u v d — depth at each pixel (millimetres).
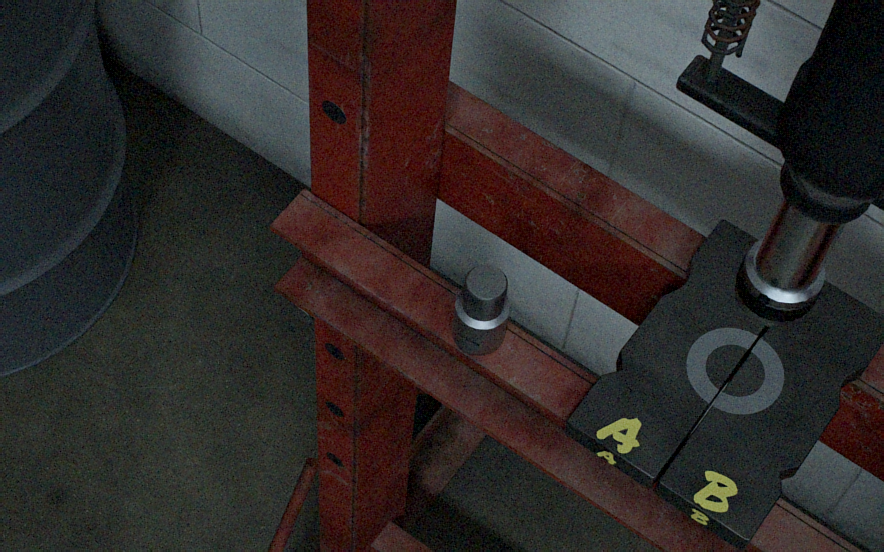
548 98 1749
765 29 1459
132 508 2016
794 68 1473
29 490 2020
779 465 1088
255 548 1999
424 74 1119
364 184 1146
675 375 1118
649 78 1615
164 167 2270
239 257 2205
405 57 1069
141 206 2236
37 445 2051
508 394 1228
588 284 1272
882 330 1145
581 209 1205
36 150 1772
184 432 2071
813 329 1142
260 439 2073
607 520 2045
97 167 1943
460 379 1232
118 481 2033
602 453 1097
